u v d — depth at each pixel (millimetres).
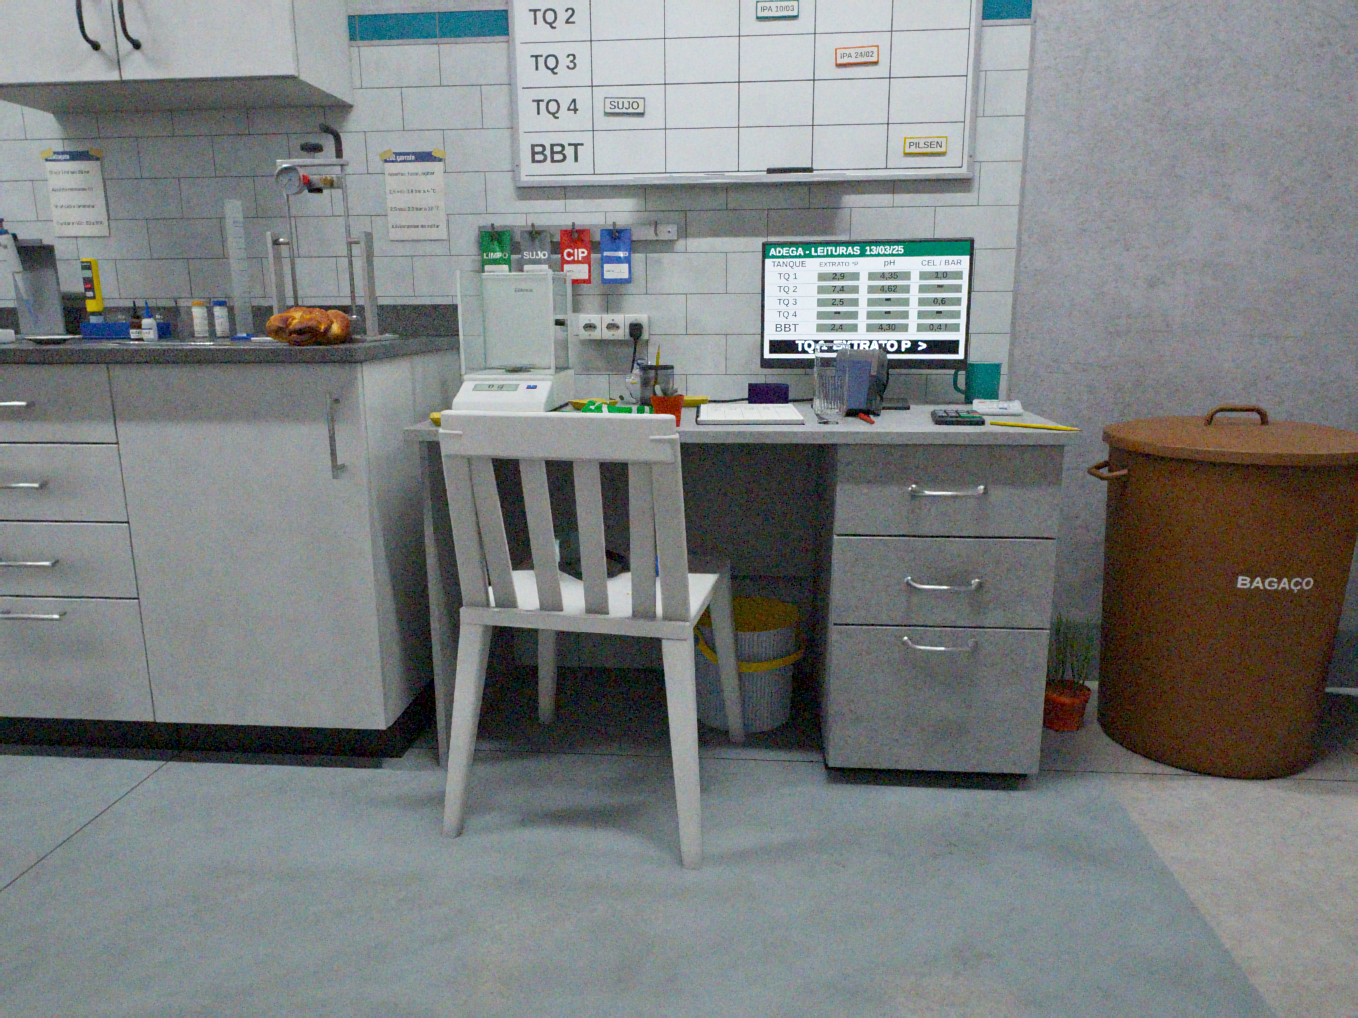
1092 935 1458
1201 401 2268
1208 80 2121
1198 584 1873
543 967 1396
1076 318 2254
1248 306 2214
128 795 1899
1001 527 1773
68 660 1989
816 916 1508
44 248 2361
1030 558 1781
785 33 2164
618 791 1901
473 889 1584
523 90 2241
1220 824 1766
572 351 2237
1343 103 2106
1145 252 2209
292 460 1850
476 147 2293
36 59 2044
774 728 2179
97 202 2402
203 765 2021
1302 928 1471
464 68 2257
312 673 1944
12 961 1417
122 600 1948
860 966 1394
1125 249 2211
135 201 2396
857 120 2189
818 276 2121
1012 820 1784
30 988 1360
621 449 1516
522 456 1558
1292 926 1476
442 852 1693
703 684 2184
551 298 2008
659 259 2311
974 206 2221
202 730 2075
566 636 2543
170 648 1961
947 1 2120
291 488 1862
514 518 2399
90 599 1954
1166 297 2226
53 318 2398
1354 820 1776
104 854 1694
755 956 1417
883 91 2171
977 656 1831
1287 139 2132
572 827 1771
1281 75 2105
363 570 1886
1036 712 1844
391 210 2341
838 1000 1326
